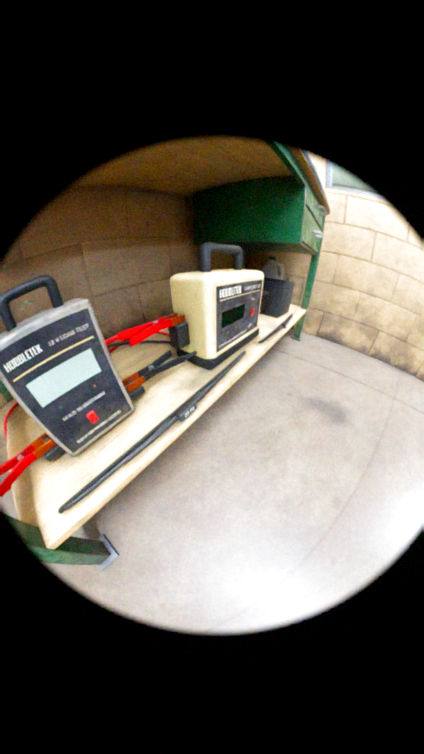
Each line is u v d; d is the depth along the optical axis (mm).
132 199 406
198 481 421
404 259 517
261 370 814
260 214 455
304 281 1004
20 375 131
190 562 268
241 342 503
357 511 318
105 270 494
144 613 159
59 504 171
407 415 551
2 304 99
